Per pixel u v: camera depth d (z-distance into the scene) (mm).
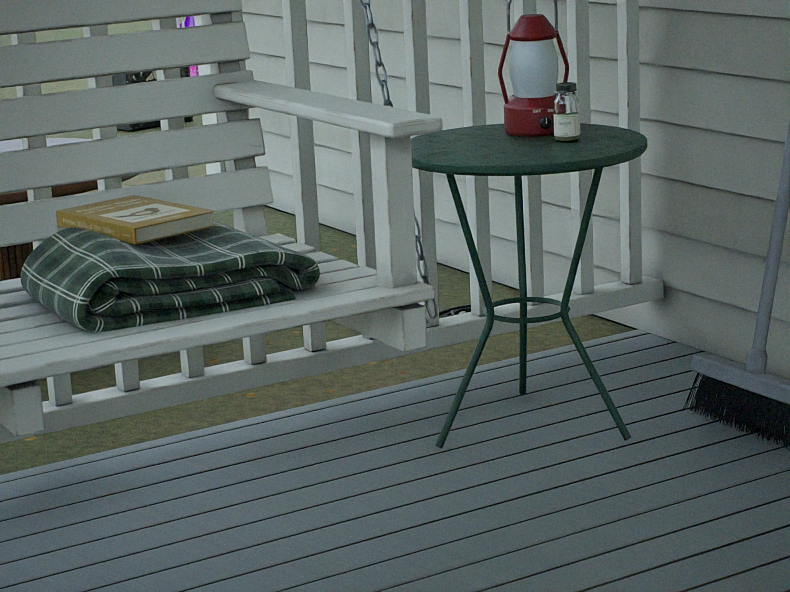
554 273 3899
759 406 2942
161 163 2537
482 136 3017
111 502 2821
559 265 3880
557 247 3864
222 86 2566
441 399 3261
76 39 2475
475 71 3226
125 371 2974
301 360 3137
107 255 2169
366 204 3160
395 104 4377
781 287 3257
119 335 2108
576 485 2796
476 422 3123
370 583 2460
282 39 4858
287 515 2729
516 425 3096
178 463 2987
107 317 2143
